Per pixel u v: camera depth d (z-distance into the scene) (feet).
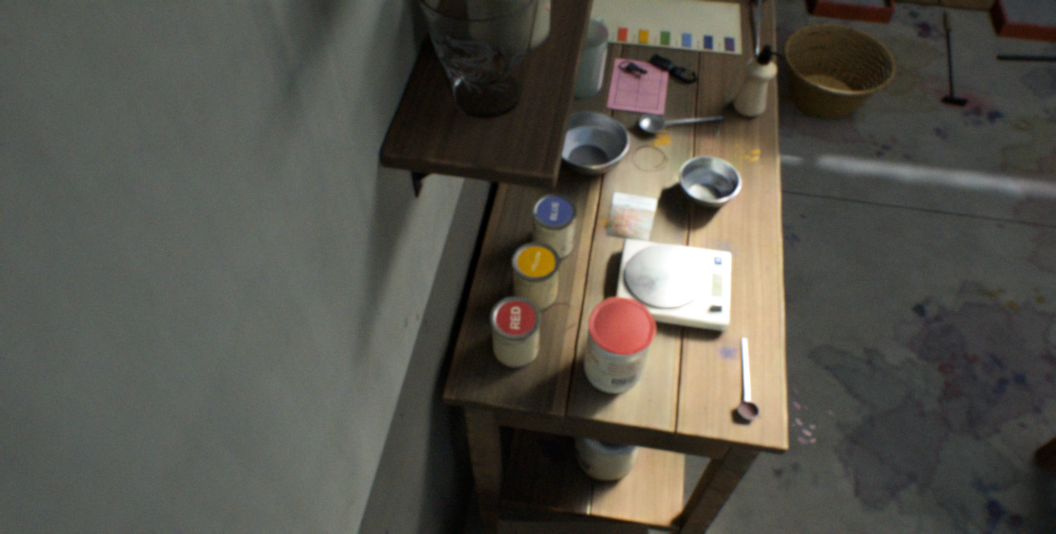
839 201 8.895
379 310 3.043
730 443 4.230
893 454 7.070
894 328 7.880
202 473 1.776
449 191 4.034
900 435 7.182
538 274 4.406
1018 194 9.008
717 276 4.702
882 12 10.747
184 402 1.650
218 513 1.888
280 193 1.978
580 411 4.285
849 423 7.245
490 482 5.618
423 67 3.005
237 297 1.824
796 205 8.847
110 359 1.373
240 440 1.952
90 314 1.301
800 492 6.842
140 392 1.480
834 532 6.638
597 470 5.848
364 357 2.931
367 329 2.917
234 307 1.816
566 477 6.080
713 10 6.463
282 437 2.228
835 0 10.986
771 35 6.300
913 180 9.112
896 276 8.272
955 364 7.642
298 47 1.960
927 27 10.865
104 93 1.256
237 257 1.795
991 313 8.010
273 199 1.942
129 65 1.309
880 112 9.803
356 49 2.375
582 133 5.496
